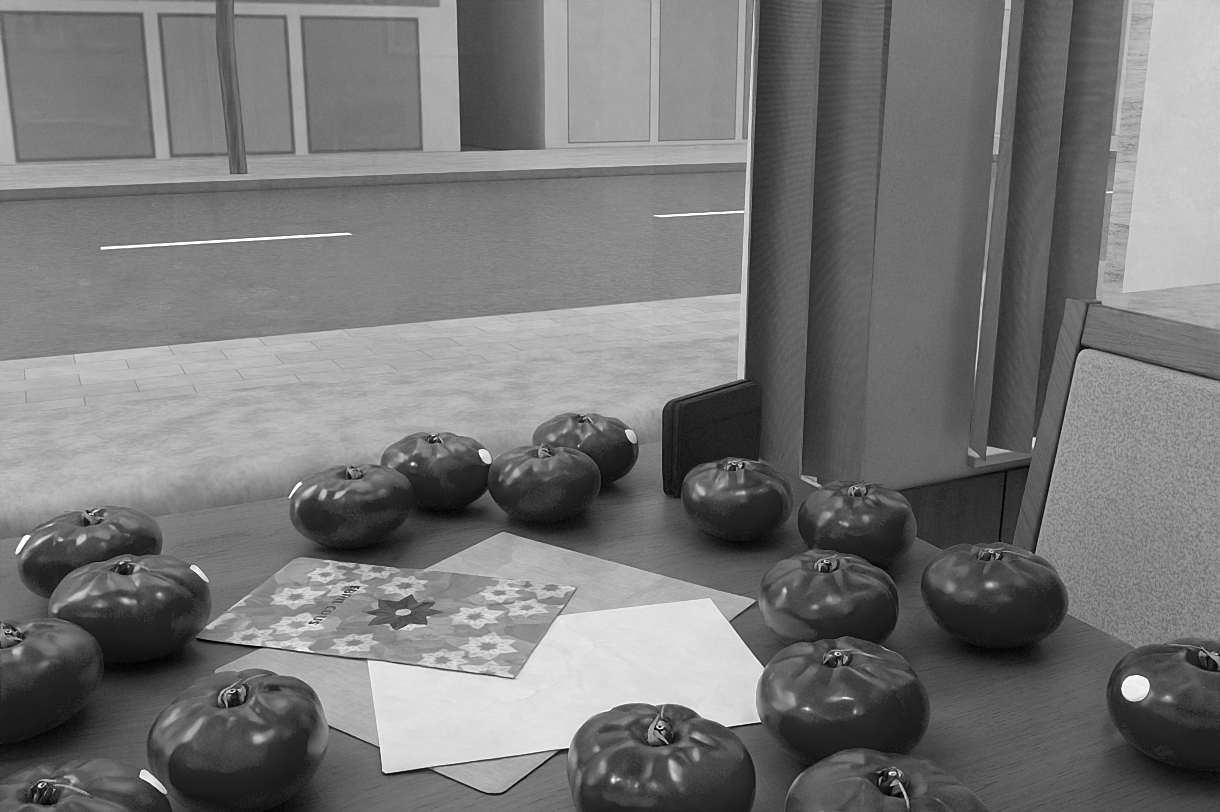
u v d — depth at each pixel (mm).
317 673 834
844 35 1553
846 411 1671
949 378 1860
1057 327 1857
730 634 893
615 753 622
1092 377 1284
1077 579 1295
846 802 579
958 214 1789
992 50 1744
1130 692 712
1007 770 720
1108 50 1726
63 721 743
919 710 700
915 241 1764
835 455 1698
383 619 915
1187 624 1173
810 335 1679
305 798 691
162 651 832
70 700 733
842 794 585
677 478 1179
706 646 874
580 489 1083
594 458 1180
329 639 881
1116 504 1252
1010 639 841
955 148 1756
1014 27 1677
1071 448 1307
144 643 818
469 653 859
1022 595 834
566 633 893
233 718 650
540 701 796
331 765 724
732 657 859
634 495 1195
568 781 709
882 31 1534
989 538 1973
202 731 642
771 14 1516
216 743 637
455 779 709
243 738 641
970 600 837
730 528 1036
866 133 1566
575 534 1093
